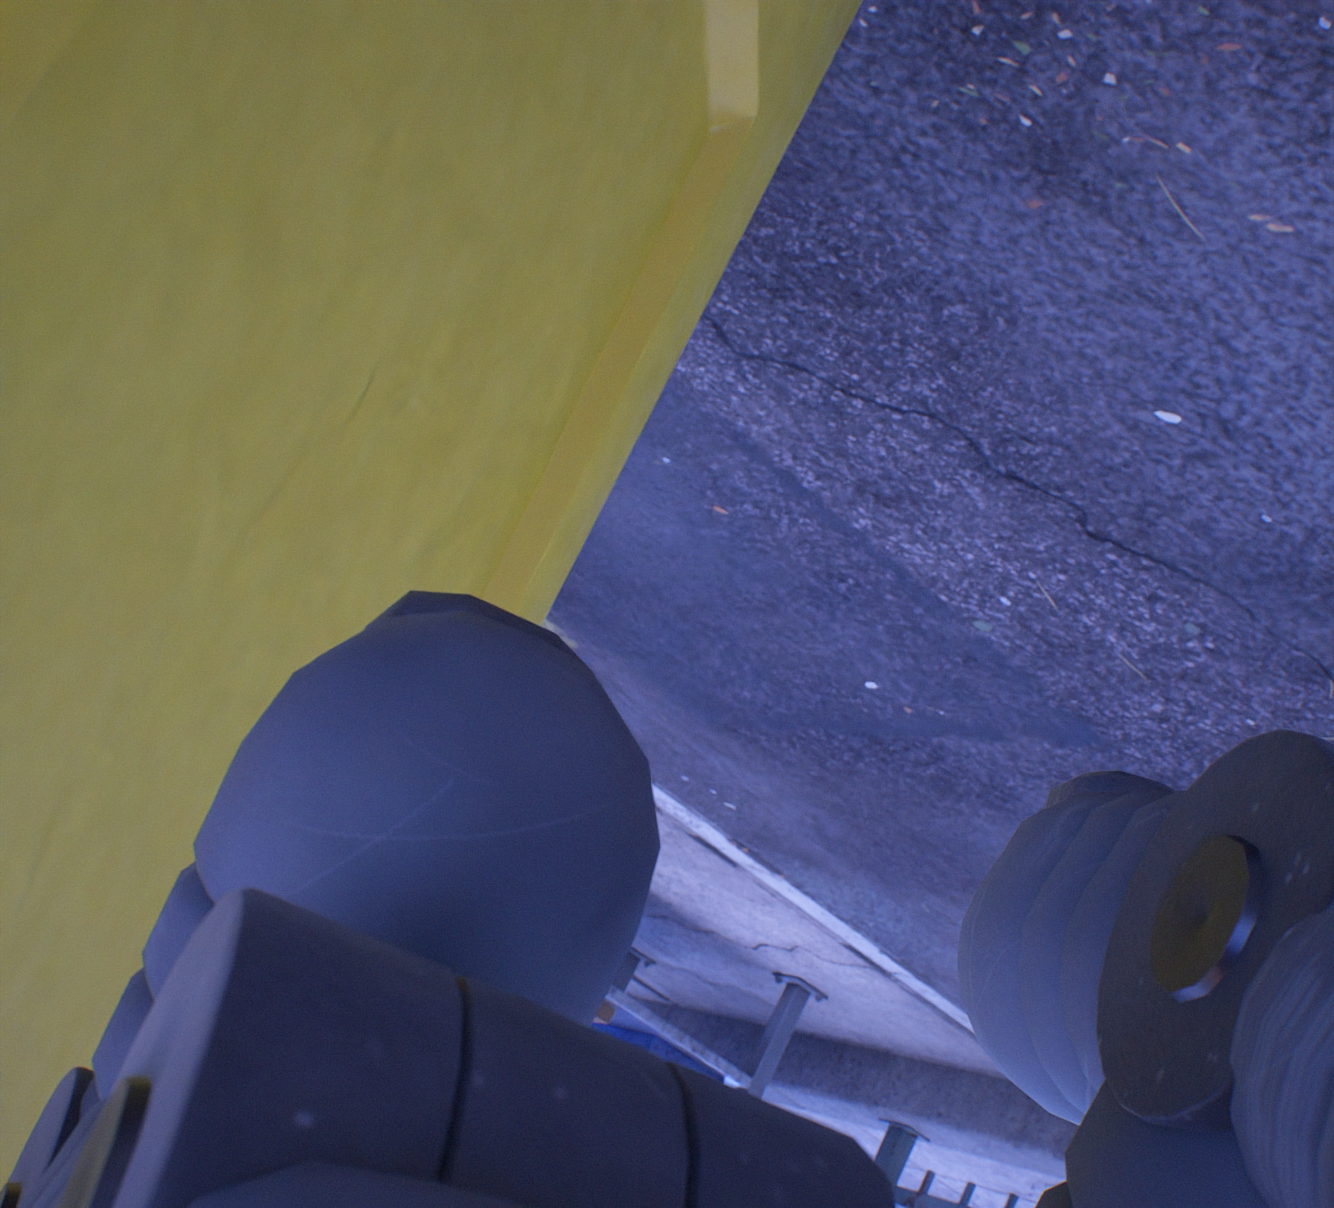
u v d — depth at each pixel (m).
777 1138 0.058
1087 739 2.955
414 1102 0.053
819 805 3.743
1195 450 2.188
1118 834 0.106
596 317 1.229
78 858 0.864
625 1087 0.057
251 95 0.751
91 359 0.720
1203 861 0.094
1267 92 1.687
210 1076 0.051
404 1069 0.054
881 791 3.531
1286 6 1.598
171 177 0.722
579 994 0.083
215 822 0.083
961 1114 4.861
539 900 0.080
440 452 1.074
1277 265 1.868
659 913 4.977
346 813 0.079
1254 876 0.090
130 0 0.657
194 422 0.809
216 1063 0.051
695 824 4.203
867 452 2.520
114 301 0.719
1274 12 1.609
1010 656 2.834
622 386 1.260
